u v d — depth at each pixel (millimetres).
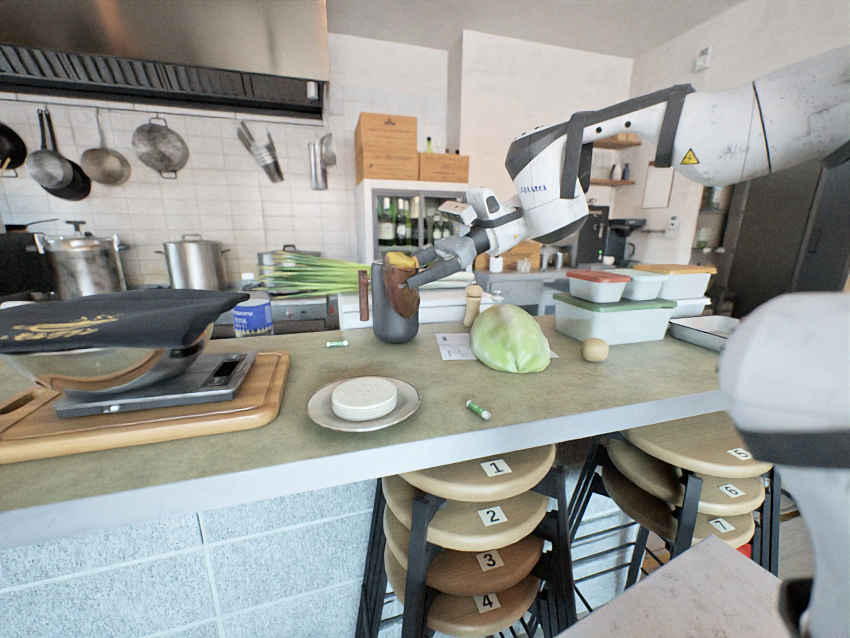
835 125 352
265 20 1640
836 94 346
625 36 2367
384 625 932
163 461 391
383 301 737
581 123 494
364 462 415
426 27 2282
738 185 3320
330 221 2647
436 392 556
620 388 576
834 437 172
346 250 2732
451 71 2547
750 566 447
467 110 2437
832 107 347
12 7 1400
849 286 1523
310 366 652
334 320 2261
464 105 2423
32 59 1861
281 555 789
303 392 552
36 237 1847
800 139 372
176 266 2004
